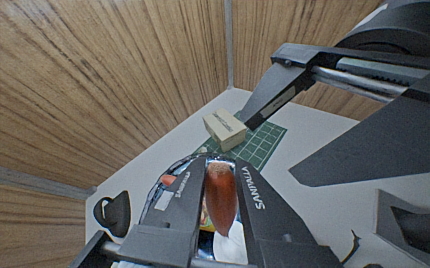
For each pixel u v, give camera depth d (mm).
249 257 60
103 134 448
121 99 441
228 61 774
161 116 608
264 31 540
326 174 59
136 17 363
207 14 529
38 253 262
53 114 326
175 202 74
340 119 509
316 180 60
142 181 494
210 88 782
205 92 765
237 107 731
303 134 496
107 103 413
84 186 477
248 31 591
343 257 244
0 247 221
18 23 227
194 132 648
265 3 472
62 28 272
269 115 115
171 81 559
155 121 595
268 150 477
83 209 443
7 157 294
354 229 270
